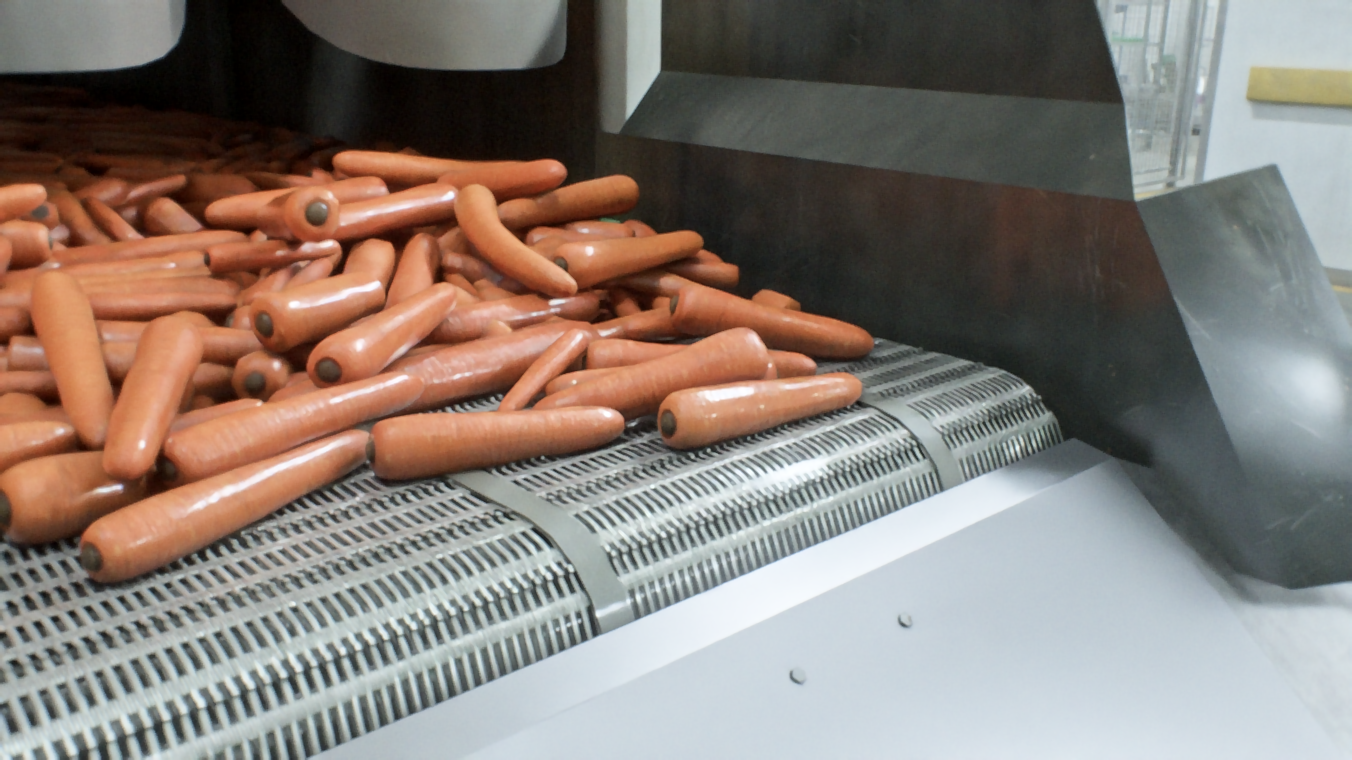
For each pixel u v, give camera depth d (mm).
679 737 510
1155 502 776
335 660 481
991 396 791
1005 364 860
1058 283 818
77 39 783
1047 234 818
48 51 770
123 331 691
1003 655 629
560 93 1249
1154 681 673
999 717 602
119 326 693
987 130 869
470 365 735
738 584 592
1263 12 5477
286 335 680
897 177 898
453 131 1403
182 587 502
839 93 977
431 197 933
